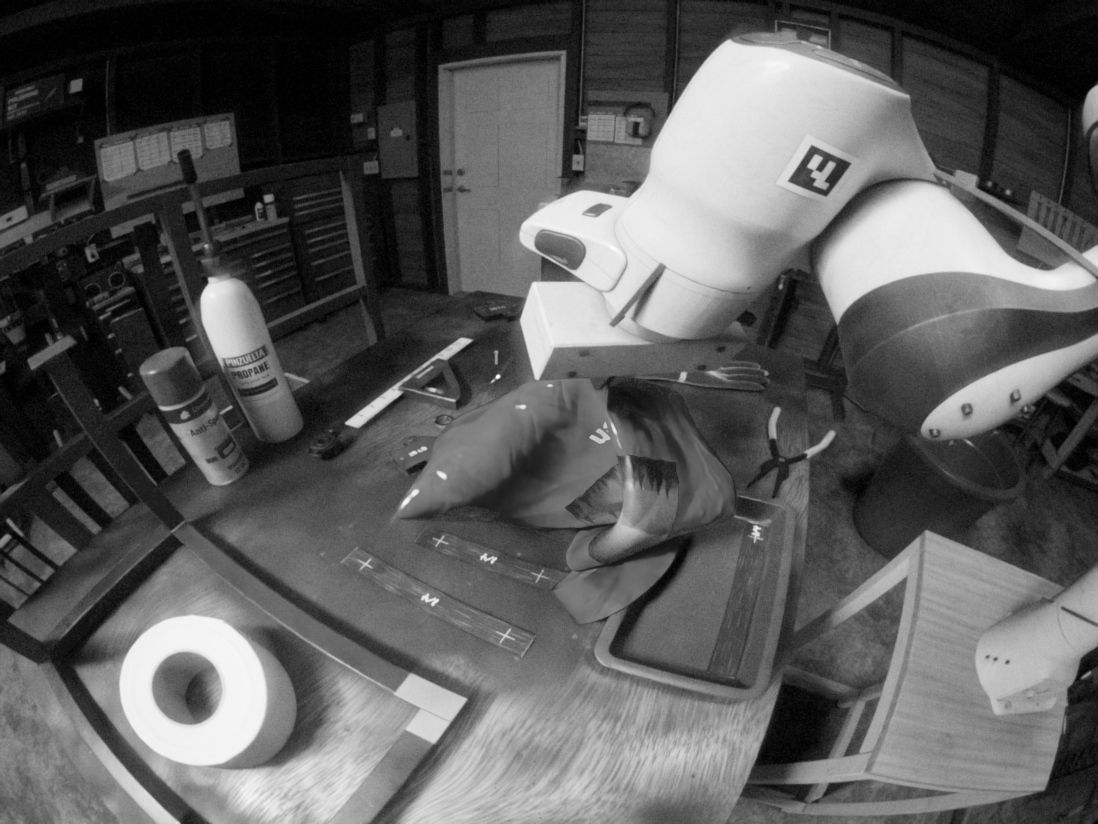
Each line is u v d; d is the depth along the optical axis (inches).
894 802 11.37
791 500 18.36
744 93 4.08
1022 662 8.40
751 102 4.11
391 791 7.25
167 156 63.75
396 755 8.34
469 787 8.21
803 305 91.89
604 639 11.97
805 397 26.01
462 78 86.38
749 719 9.89
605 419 13.25
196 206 12.49
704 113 4.75
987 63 28.45
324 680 10.90
